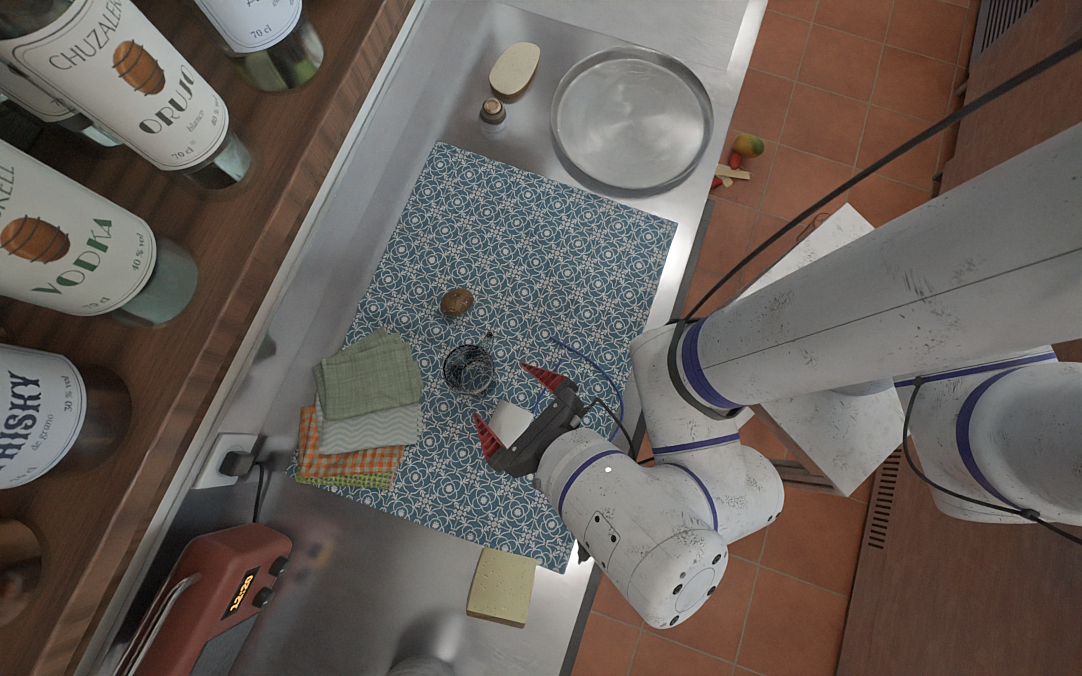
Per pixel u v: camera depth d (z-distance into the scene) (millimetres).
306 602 723
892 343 275
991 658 1054
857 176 273
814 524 1618
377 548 741
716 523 448
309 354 804
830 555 1598
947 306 241
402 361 795
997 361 534
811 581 1580
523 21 954
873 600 1450
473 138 896
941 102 1983
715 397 439
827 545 1605
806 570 1587
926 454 578
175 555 679
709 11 965
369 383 779
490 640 716
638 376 539
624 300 832
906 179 1904
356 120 768
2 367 247
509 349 809
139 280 293
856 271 284
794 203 1873
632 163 888
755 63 2009
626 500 419
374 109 792
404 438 751
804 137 1937
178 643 570
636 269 845
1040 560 1025
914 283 251
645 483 437
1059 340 228
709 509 447
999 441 447
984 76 1799
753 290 810
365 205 854
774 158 1914
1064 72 1434
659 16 961
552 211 866
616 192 877
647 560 378
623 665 1518
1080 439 350
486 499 758
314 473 727
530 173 882
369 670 705
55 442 271
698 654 1528
